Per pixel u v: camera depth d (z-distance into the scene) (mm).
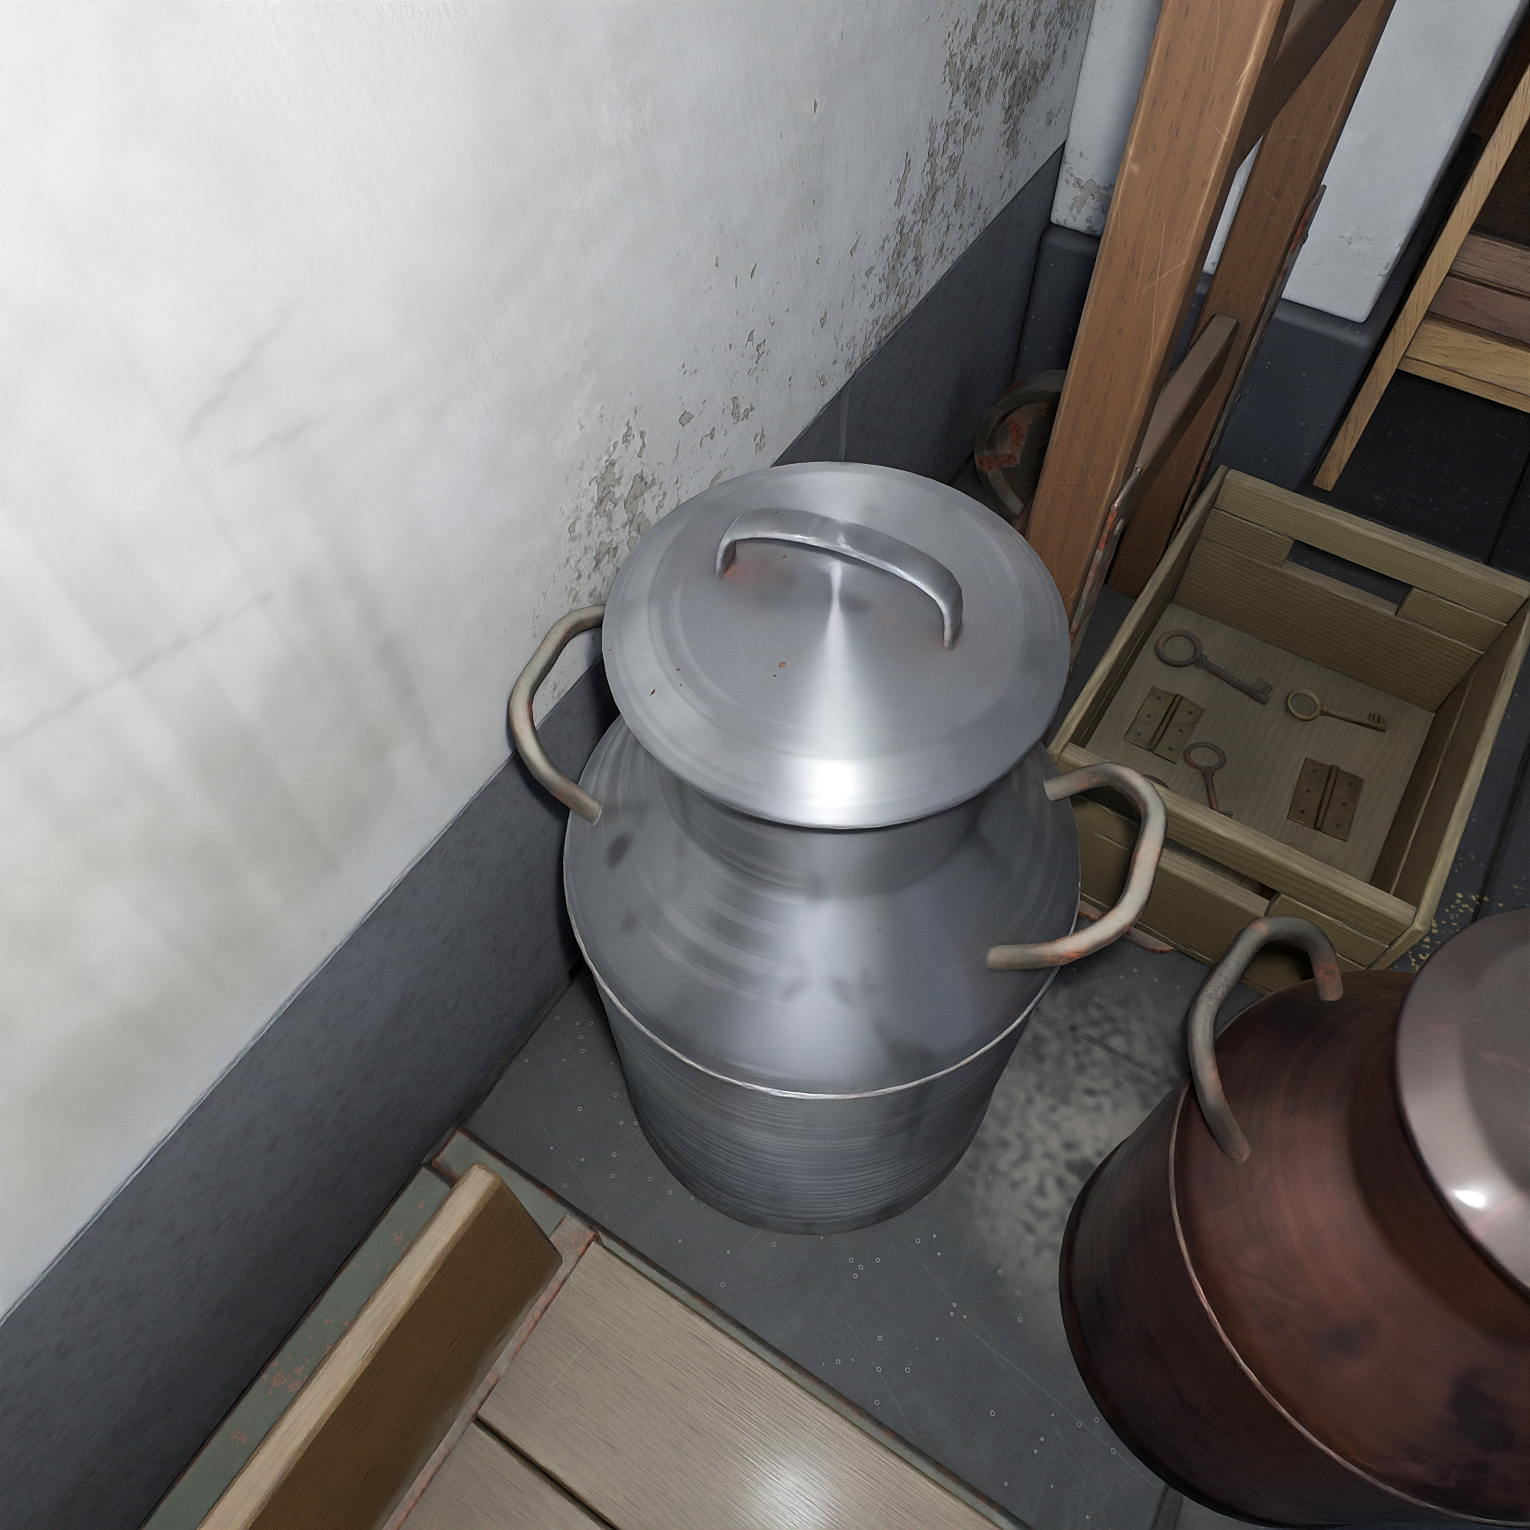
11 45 301
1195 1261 551
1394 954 788
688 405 686
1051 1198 835
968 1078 613
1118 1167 716
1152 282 531
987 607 472
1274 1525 702
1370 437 1272
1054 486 649
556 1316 659
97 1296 581
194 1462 643
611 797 592
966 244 961
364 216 422
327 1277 801
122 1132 539
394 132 417
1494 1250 405
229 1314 705
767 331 729
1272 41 445
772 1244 820
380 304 447
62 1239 536
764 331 726
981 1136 860
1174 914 897
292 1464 459
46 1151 499
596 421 611
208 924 523
